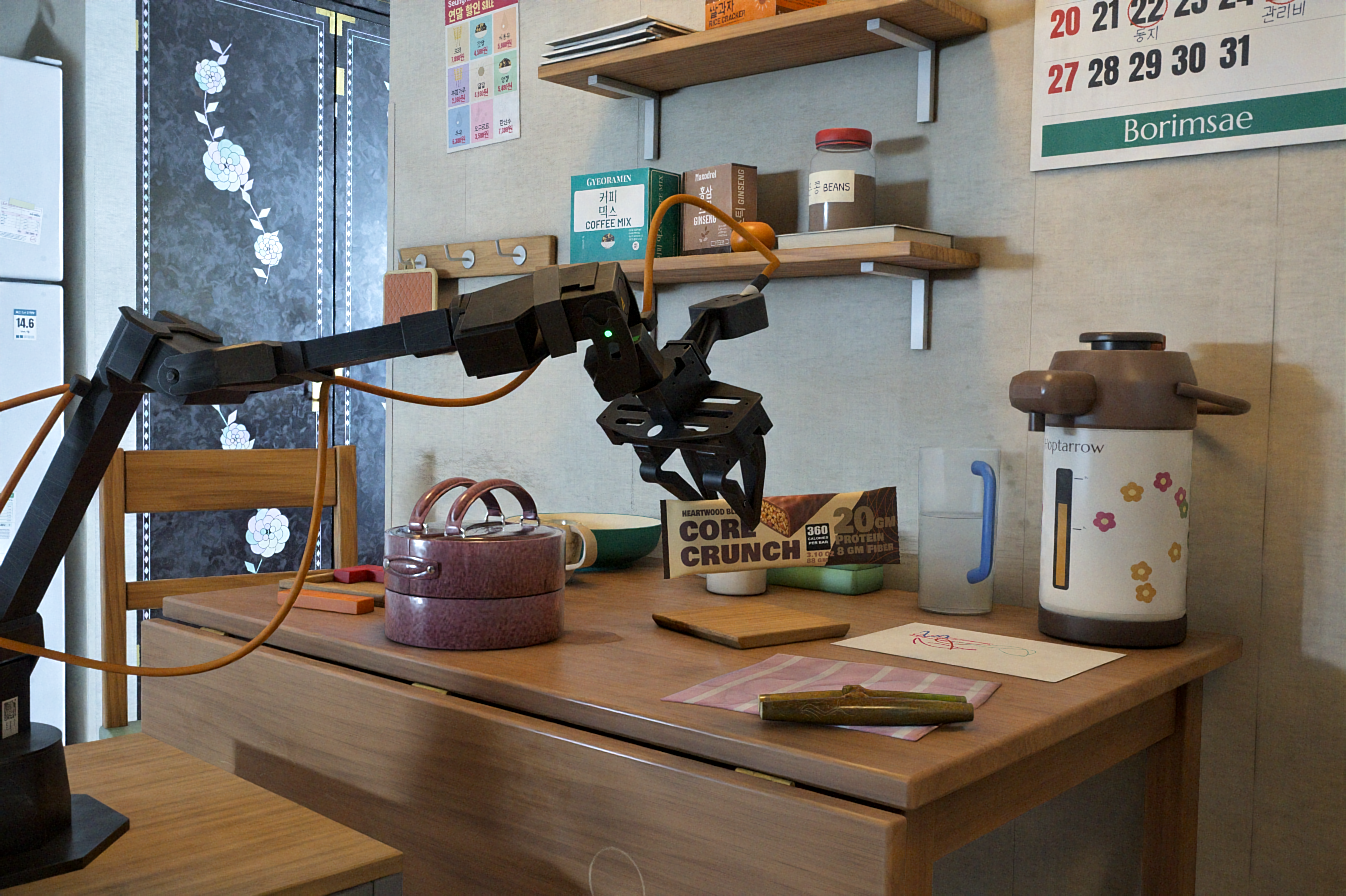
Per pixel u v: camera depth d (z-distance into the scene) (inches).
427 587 48.39
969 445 63.73
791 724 38.60
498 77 85.60
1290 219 53.79
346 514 86.87
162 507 80.63
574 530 63.76
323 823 41.41
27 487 115.45
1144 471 50.58
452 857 44.18
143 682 58.28
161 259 127.38
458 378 89.16
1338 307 52.67
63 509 37.35
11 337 113.82
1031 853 62.10
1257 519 54.94
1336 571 52.97
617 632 52.51
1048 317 60.87
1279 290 54.14
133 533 123.13
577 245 74.40
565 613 56.65
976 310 63.30
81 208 118.90
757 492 37.71
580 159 80.90
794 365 70.54
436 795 44.67
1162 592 51.02
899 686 43.69
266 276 136.27
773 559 38.80
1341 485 52.76
